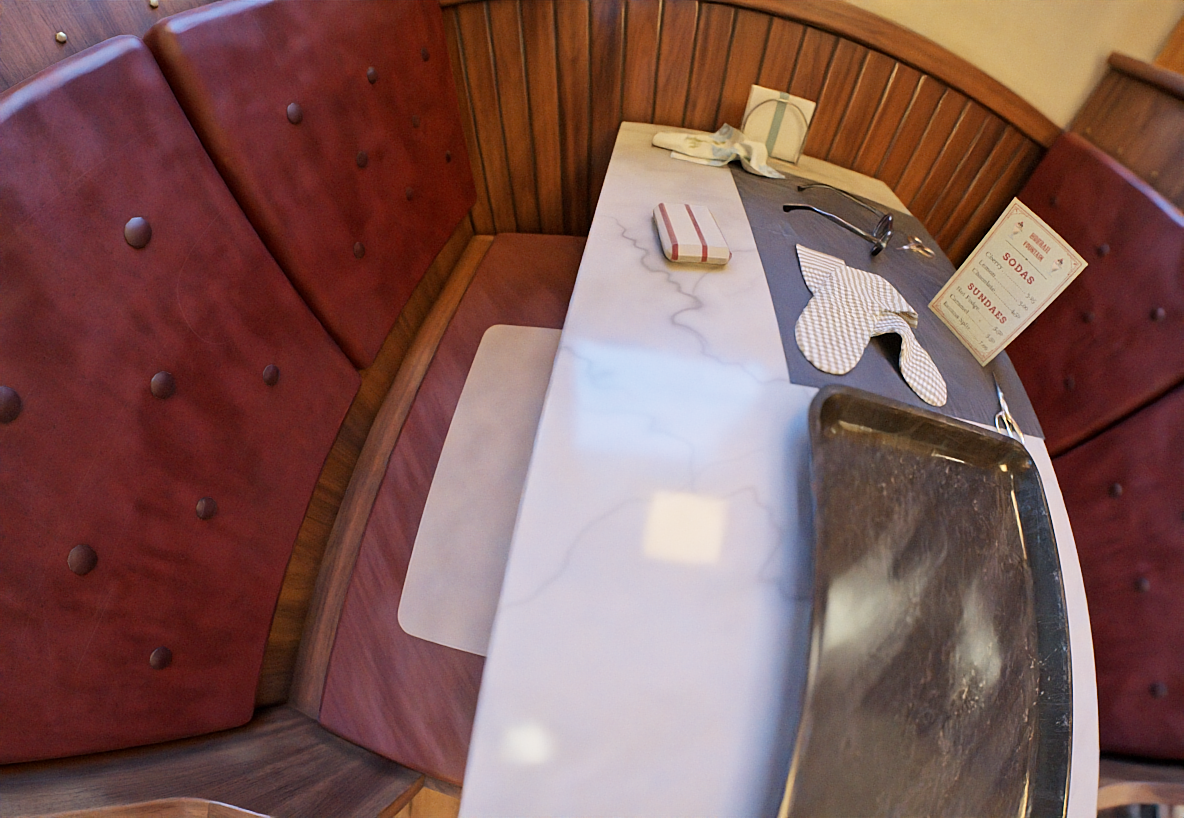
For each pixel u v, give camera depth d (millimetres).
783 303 303
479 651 387
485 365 605
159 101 105
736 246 349
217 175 185
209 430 233
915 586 172
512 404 566
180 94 123
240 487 273
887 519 198
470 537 461
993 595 158
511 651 171
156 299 162
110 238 111
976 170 415
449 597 420
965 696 126
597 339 278
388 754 310
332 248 360
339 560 470
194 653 190
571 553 199
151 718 124
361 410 556
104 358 126
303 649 394
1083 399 278
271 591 308
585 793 131
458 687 365
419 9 327
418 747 320
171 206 152
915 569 178
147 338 160
